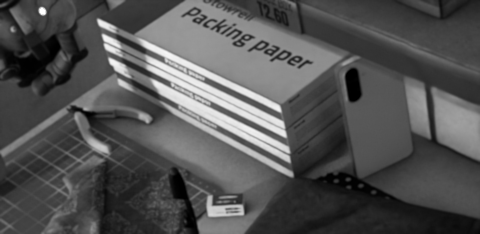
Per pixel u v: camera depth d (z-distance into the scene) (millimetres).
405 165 1486
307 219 1400
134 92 1704
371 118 1441
